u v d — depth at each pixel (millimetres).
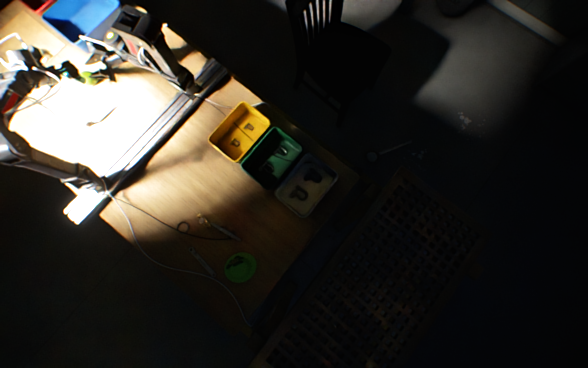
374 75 1734
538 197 2032
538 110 2157
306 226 1158
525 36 2276
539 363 1830
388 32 2292
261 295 1109
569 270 1937
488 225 1997
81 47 1255
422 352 1847
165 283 1939
